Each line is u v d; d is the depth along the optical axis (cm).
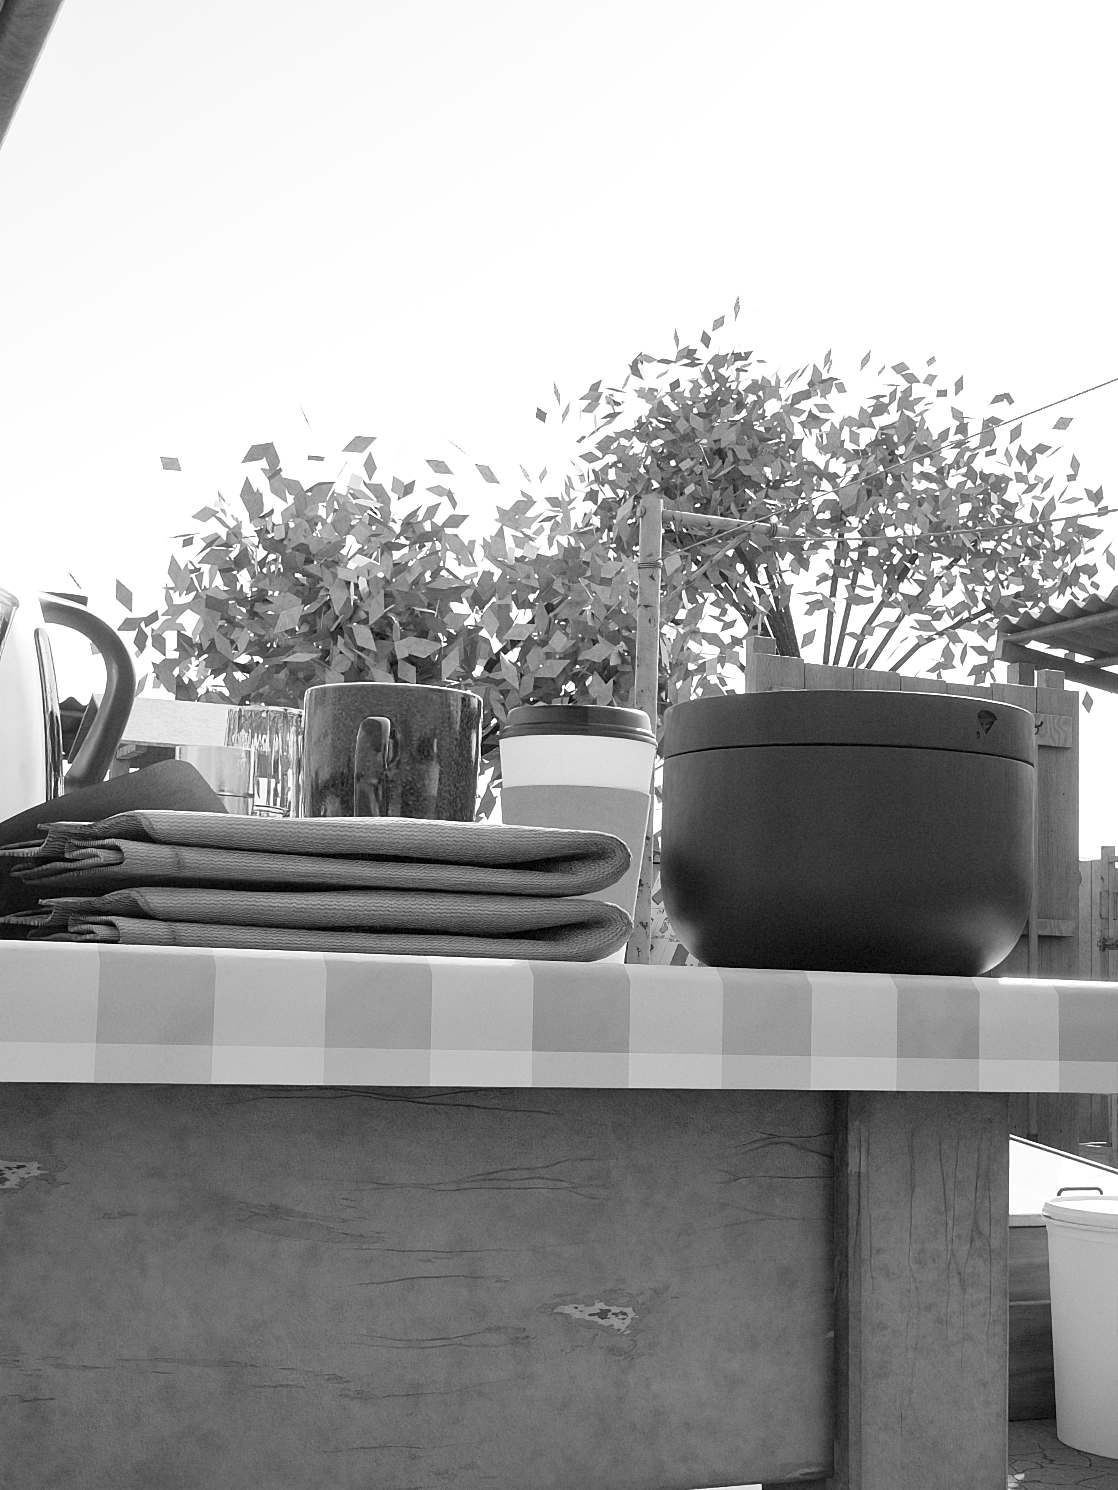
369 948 56.6
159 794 65.9
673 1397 53.7
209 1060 43.1
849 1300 55.4
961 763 55.3
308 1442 49.6
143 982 42.8
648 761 81.9
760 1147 55.5
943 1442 55.9
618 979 47.4
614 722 80.6
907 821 54.6
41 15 360.7
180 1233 48.8
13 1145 47.4
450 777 89.2
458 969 45.9
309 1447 49.6
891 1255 55.8
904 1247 56.0
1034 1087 52.0
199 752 111.4
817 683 606.2
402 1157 51.3
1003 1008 51.8
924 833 54.7
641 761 81.4
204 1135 49.2
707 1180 54.8
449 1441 51.1
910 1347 55.7
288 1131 50.1
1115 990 53.6
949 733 55.2
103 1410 47.6
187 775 65.5
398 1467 50.4
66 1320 47.5
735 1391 54.5
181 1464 48.2
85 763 122.9
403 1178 51.2
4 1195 47.2
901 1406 55.4
